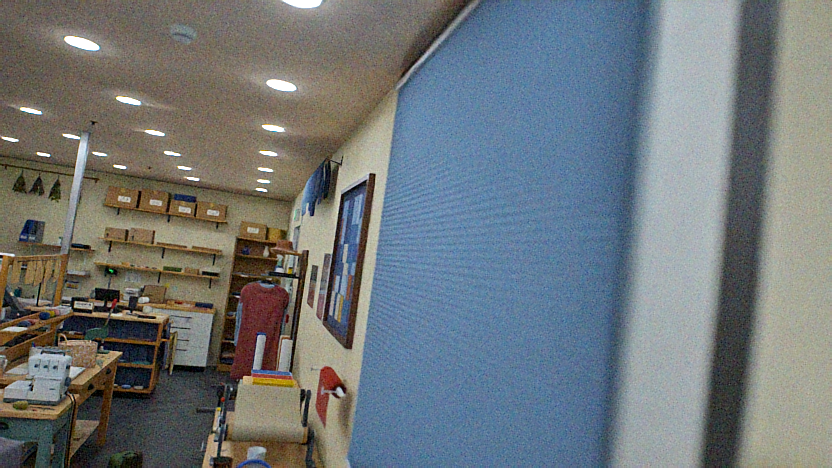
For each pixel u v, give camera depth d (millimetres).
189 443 4893
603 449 763
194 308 7713
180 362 7533
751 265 574
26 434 3050
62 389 3282
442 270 1409
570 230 878
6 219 7421
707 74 679
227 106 3221
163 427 5209
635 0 797
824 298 471
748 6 625
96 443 4513
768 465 495
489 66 1319
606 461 753
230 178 6664
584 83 899
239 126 3717
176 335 6582
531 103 1077
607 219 787
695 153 681
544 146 990
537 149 1015
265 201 8492
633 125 771
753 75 606
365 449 1902
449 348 1298
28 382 3293
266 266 8445
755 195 582
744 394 558
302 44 2122
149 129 4224
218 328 8223
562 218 903
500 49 1263
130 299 6310
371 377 1963
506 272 1077
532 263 981
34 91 3439
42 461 3066
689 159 689
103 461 4234
